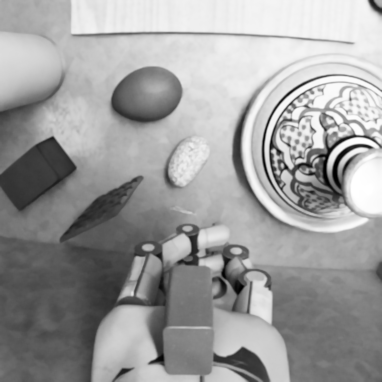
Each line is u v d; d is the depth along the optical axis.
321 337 0.349
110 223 0.485
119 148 0.452
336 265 0.476
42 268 0.439
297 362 0.316
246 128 0.389
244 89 0.417
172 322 0.102
